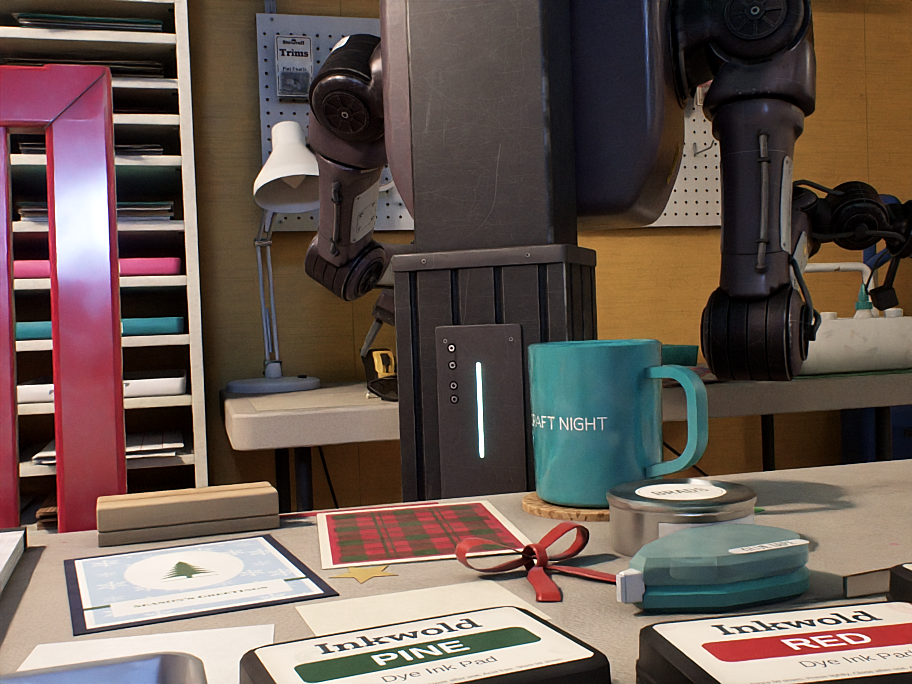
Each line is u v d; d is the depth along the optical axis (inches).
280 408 54.71
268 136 75.43
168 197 74.54
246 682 11.34
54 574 19.29
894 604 12.75
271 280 72.76
